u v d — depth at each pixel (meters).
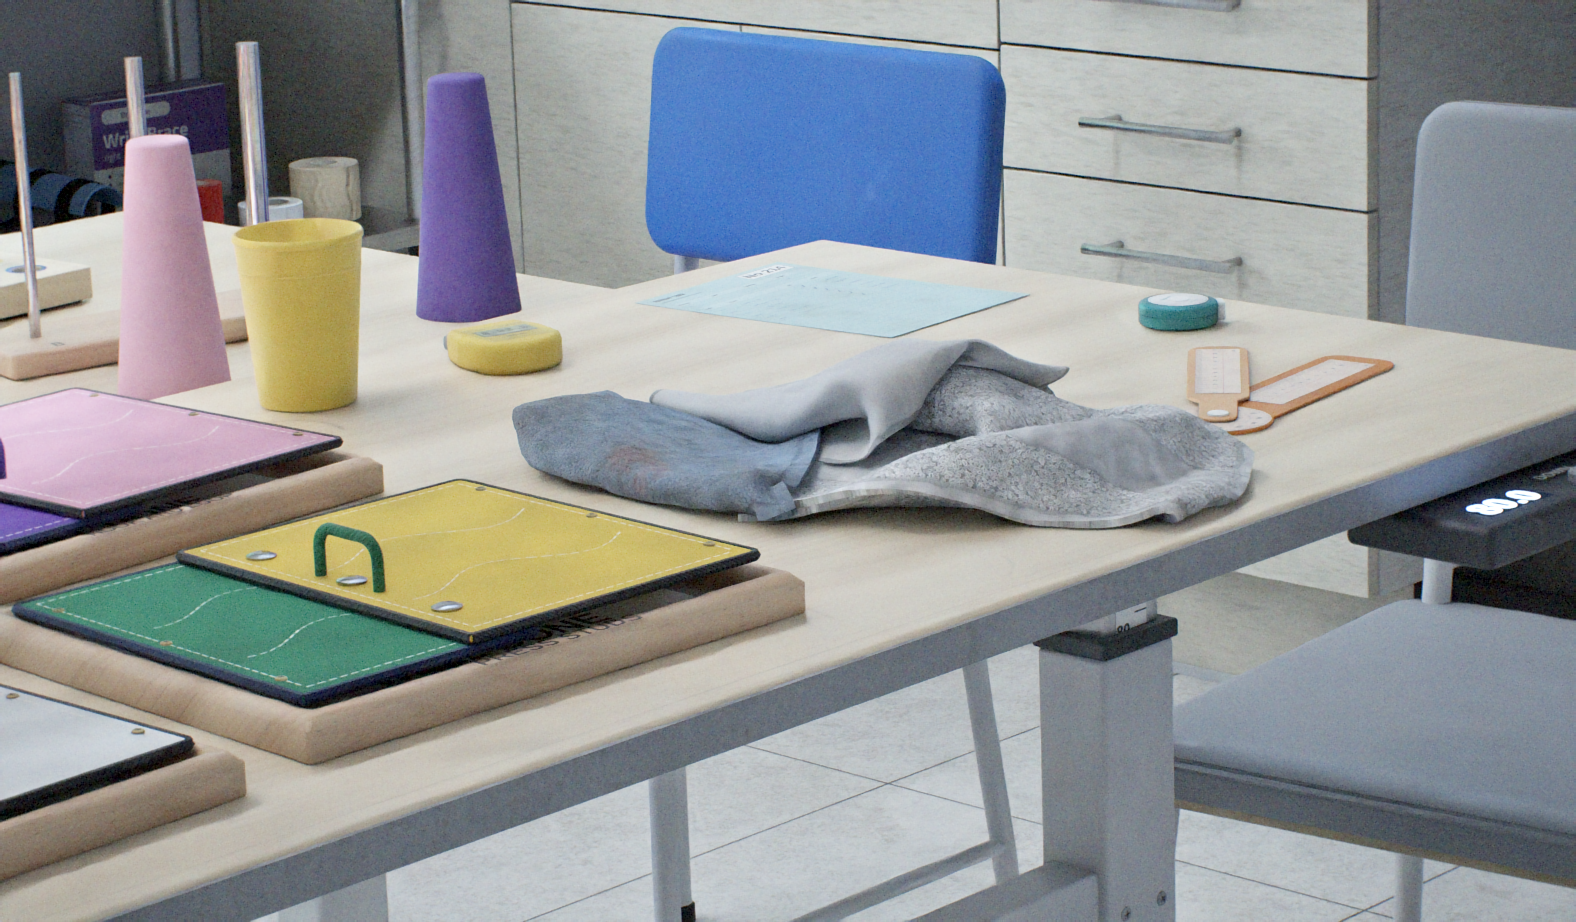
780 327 2.582
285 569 1.953
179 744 1.712
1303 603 4.411
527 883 3.966
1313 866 3.933
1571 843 2.662
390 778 1.738
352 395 2.416
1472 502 2.213
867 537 2.087
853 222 3.478
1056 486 2.105
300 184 5.054
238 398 2.444
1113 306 2.607
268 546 1.995
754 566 1.966
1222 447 2.182
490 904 3.913
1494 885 3.865
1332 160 4.184
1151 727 2.594
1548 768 2.761
